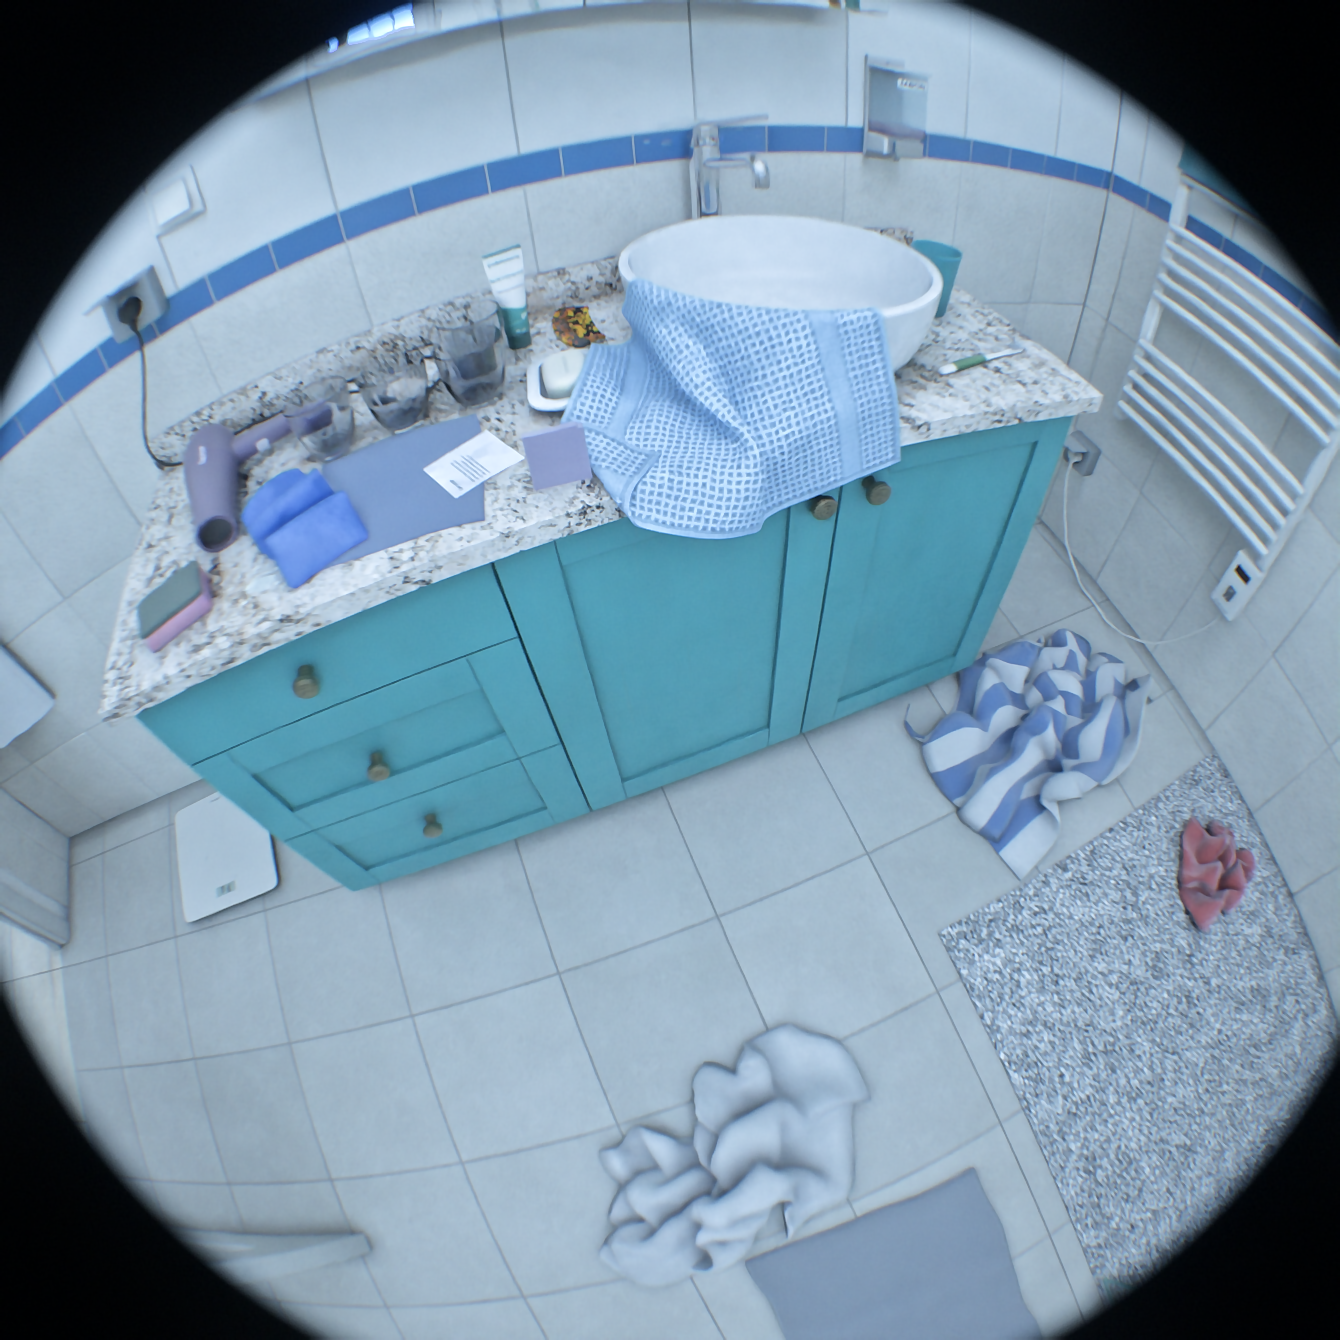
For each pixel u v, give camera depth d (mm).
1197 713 1322
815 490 709
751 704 1118
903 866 1216
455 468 666
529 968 1145
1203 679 1275
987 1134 919
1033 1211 811
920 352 770
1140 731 1224
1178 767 1272
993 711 1306
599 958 1154
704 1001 1105
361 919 1195
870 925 1160
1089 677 1373
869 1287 769
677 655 934
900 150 732
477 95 559
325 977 1126
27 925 970
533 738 949
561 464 620
